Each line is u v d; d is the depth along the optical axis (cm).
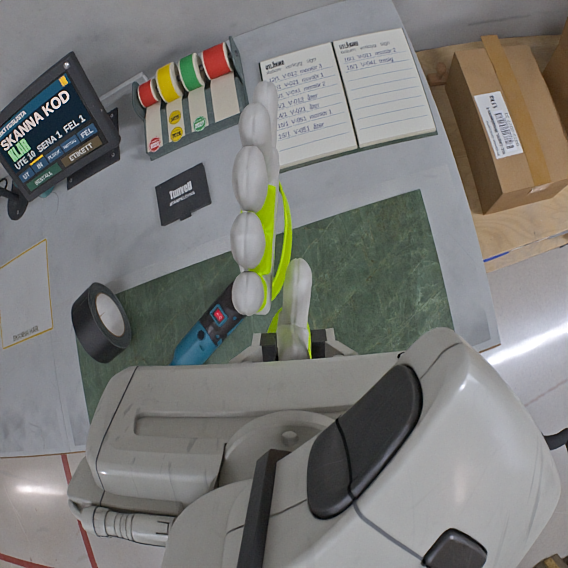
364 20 70.1
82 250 77.7
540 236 81.8
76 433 74.4
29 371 78.6
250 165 21.6
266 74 71.6
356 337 65.2
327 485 7.7
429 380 7.4
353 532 6.7
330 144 67.8
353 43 68.8
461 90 78.3
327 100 68.7
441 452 6.8
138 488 14.2
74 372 75.6
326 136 68.1
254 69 73.5
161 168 75.4
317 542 6.8
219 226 71.7
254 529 7.7
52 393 76.6
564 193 81.0
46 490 177.1
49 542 174.7
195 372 19.7
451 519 7.1
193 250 72.3
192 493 14.1
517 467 7.3
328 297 66.6
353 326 65.4
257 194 22.4
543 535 127.7
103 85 75.0
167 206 72.8
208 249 71.7
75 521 171.7
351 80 68.2
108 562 166.0
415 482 6.8
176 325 71.5
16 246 82.9
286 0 68.9
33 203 82.7
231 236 23.3
